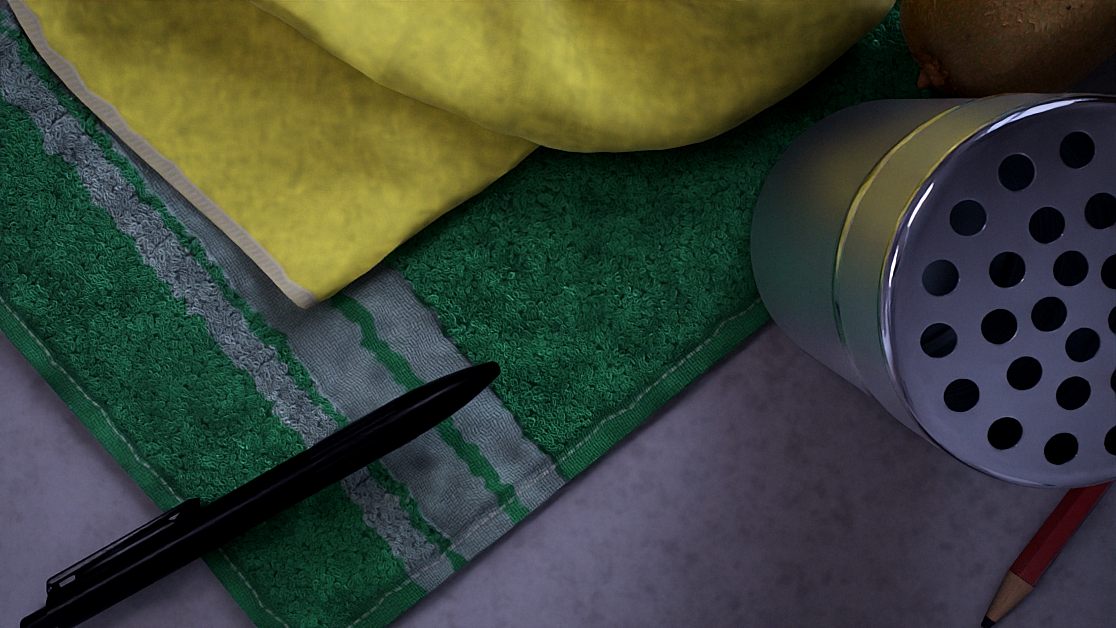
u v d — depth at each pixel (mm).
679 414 300
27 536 304
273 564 299
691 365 294
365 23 272
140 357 296
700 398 299
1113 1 241
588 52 273
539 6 267
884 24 287
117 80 289
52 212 293
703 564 303
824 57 269
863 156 233
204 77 288
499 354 295
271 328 295
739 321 293
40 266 294
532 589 304
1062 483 207
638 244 292
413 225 285
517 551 303
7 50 290
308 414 296
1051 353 199
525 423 296
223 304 294
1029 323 198
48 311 295
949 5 252
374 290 294
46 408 301
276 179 289
